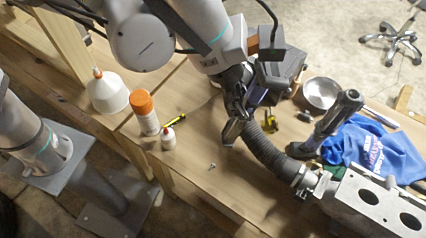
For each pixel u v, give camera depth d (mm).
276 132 970
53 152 861
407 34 2257
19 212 1648
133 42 401
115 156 1831
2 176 1757
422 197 696
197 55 471
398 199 629
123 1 417
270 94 989
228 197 855
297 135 965
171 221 1630
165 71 1179
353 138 929
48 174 894
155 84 1144
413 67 2241
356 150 915
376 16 2544
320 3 2629
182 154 925
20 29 1244
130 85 1140
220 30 444
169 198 1697
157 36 409
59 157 895
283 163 815
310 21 2502
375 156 887
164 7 387
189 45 454
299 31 2436
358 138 925
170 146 909
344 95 636
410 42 2375
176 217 1642
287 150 936
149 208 1654
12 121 690
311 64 2247
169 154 925
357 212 623
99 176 1208
